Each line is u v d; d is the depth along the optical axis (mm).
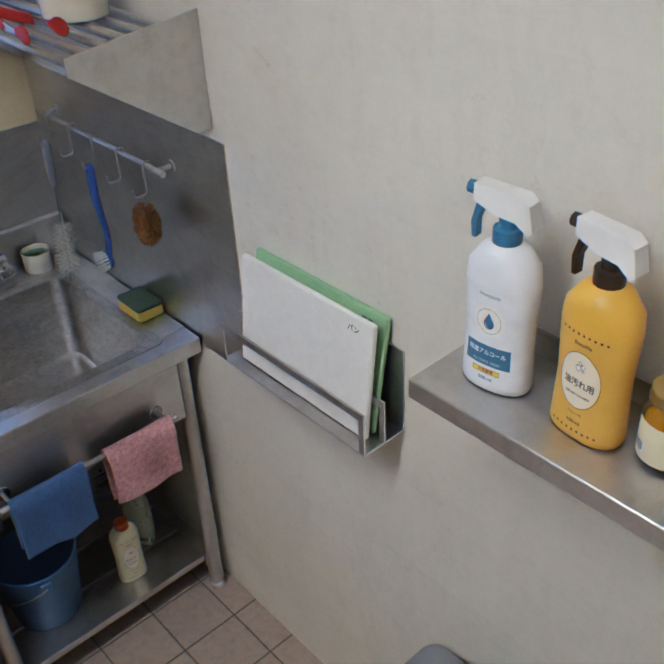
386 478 1517
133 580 2158
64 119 1926
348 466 1601
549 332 1082
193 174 1591
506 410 1010
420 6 1026
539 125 966
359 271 1331
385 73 1115
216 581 2261
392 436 1396
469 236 1120
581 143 934
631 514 874
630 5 830
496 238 943
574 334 900
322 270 1405
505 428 984
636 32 836
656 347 969
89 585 2156
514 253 939
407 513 1511
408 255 1227
